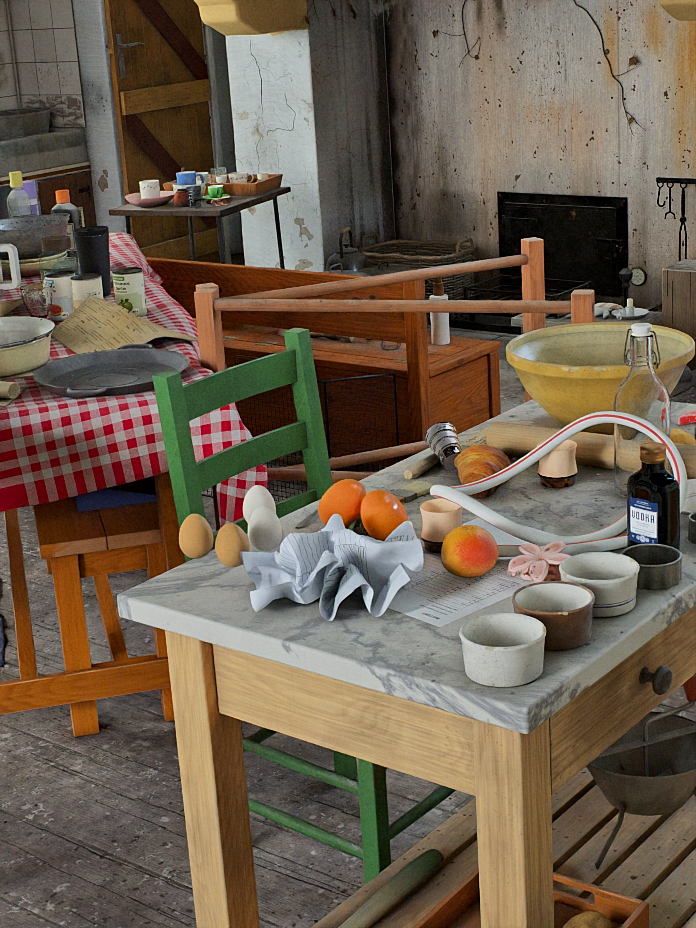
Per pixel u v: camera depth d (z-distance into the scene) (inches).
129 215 250.55
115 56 289.72
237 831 77.29
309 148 270.70
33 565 168.37
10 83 310.48
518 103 267.00
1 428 112.33
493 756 63.54
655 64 249.40
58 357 130.68
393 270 261.84
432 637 66.51
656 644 71.43
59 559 124.58
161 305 146.88
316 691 70.13
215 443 115.69
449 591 71.18
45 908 105.76
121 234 187.53
